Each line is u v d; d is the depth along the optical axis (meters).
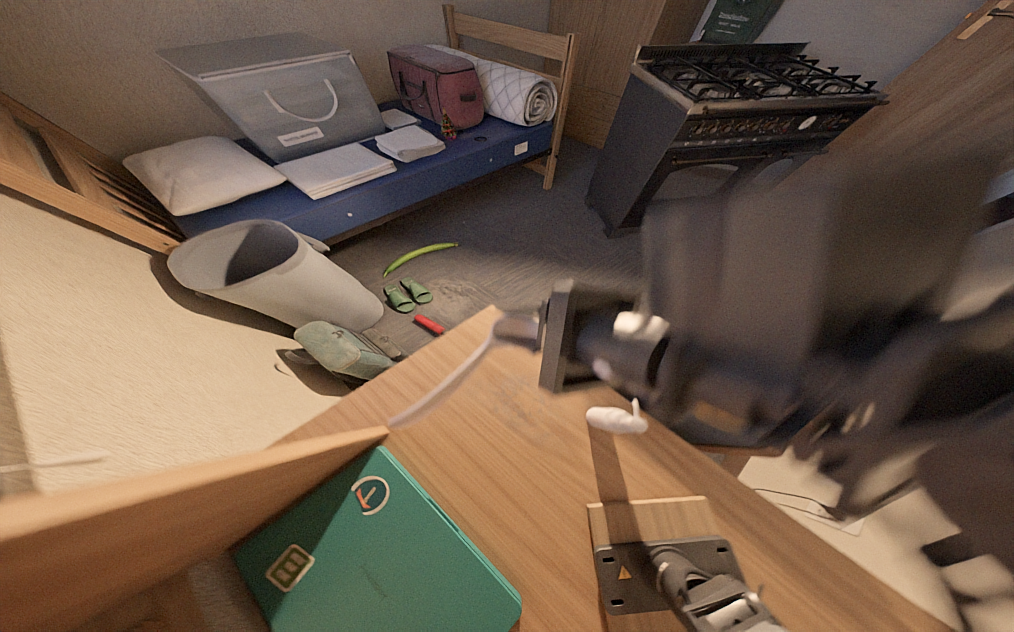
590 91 1.987
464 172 1.349
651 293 0.098
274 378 0.733
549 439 0.402
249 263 0.967
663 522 0.342
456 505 0.355
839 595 0.316
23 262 0.475
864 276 0.055
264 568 0.305
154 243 0.795
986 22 1.119
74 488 0.116
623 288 1.477
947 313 0.067
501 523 0.346
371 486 0.350
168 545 0.198
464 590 0.299
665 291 0.088
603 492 0.367
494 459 0.386
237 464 0.181
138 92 1.045
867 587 0.320
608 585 0.302
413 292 1.361
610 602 0.295
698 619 0.213
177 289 0.767
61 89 0.944
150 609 0.244
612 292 0.167
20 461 0.254
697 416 0.406
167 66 1.041
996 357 0.051
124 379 0.424
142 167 0.967
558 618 0.301
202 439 0.432
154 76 1.040
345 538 0.321
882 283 0.057
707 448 0.462
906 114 1.410
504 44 1.380
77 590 0.162
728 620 0.210
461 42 1.604
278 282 0.774
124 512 0.130
